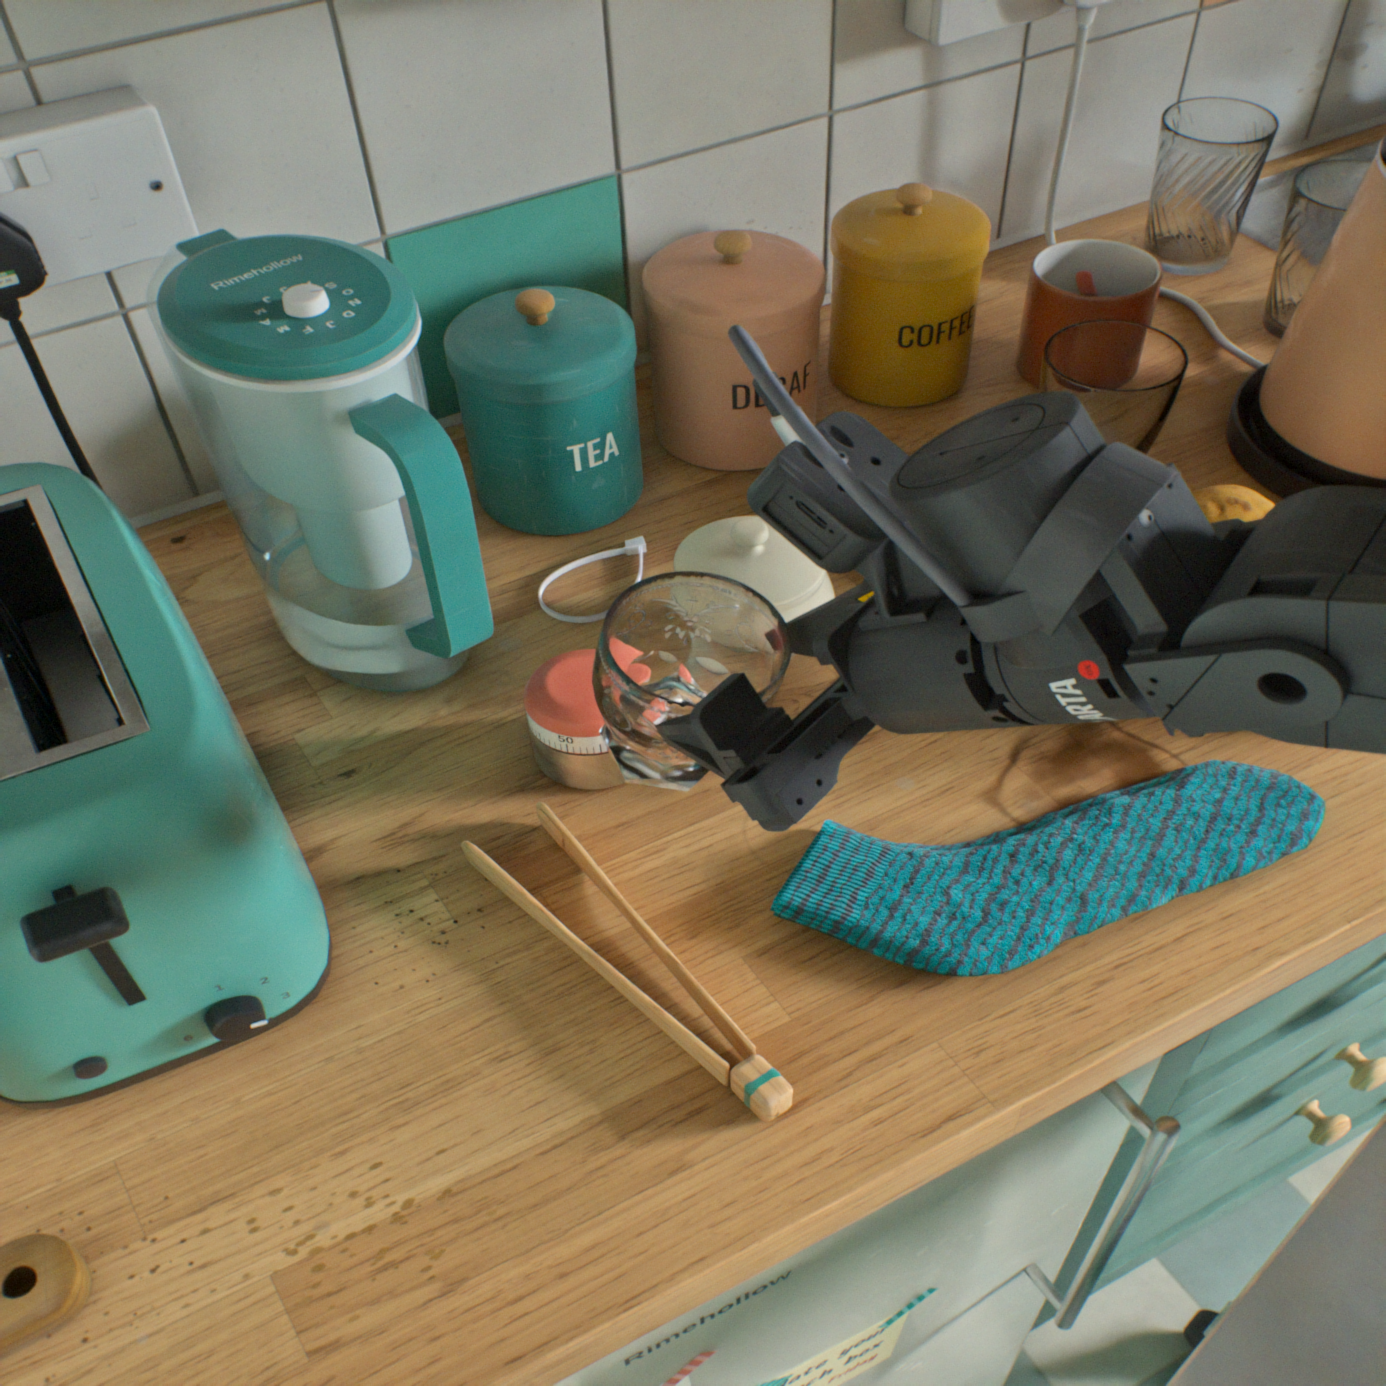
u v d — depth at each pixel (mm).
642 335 1045
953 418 1001
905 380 991
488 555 919
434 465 662
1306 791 749
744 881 742
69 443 832
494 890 743
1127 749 792
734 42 916
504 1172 639
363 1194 635
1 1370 589
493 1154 645
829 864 727
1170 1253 1487
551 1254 614
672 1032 673
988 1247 906
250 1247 620
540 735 761
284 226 858
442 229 909
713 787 784
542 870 750
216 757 580
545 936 723
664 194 970
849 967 705
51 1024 611
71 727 670
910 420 1001
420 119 853
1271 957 701
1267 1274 625
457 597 725
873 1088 661
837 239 939
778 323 880
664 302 884
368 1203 631
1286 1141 1294
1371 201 818
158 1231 626
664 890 739
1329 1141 1163
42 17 722
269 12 773
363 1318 598
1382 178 808
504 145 890
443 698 836
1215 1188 1288
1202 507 826
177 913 597
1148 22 1068
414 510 677
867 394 1008
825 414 1009
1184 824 737
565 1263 611
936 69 1006
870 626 534
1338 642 406
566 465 884
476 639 758
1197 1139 1101
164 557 928
